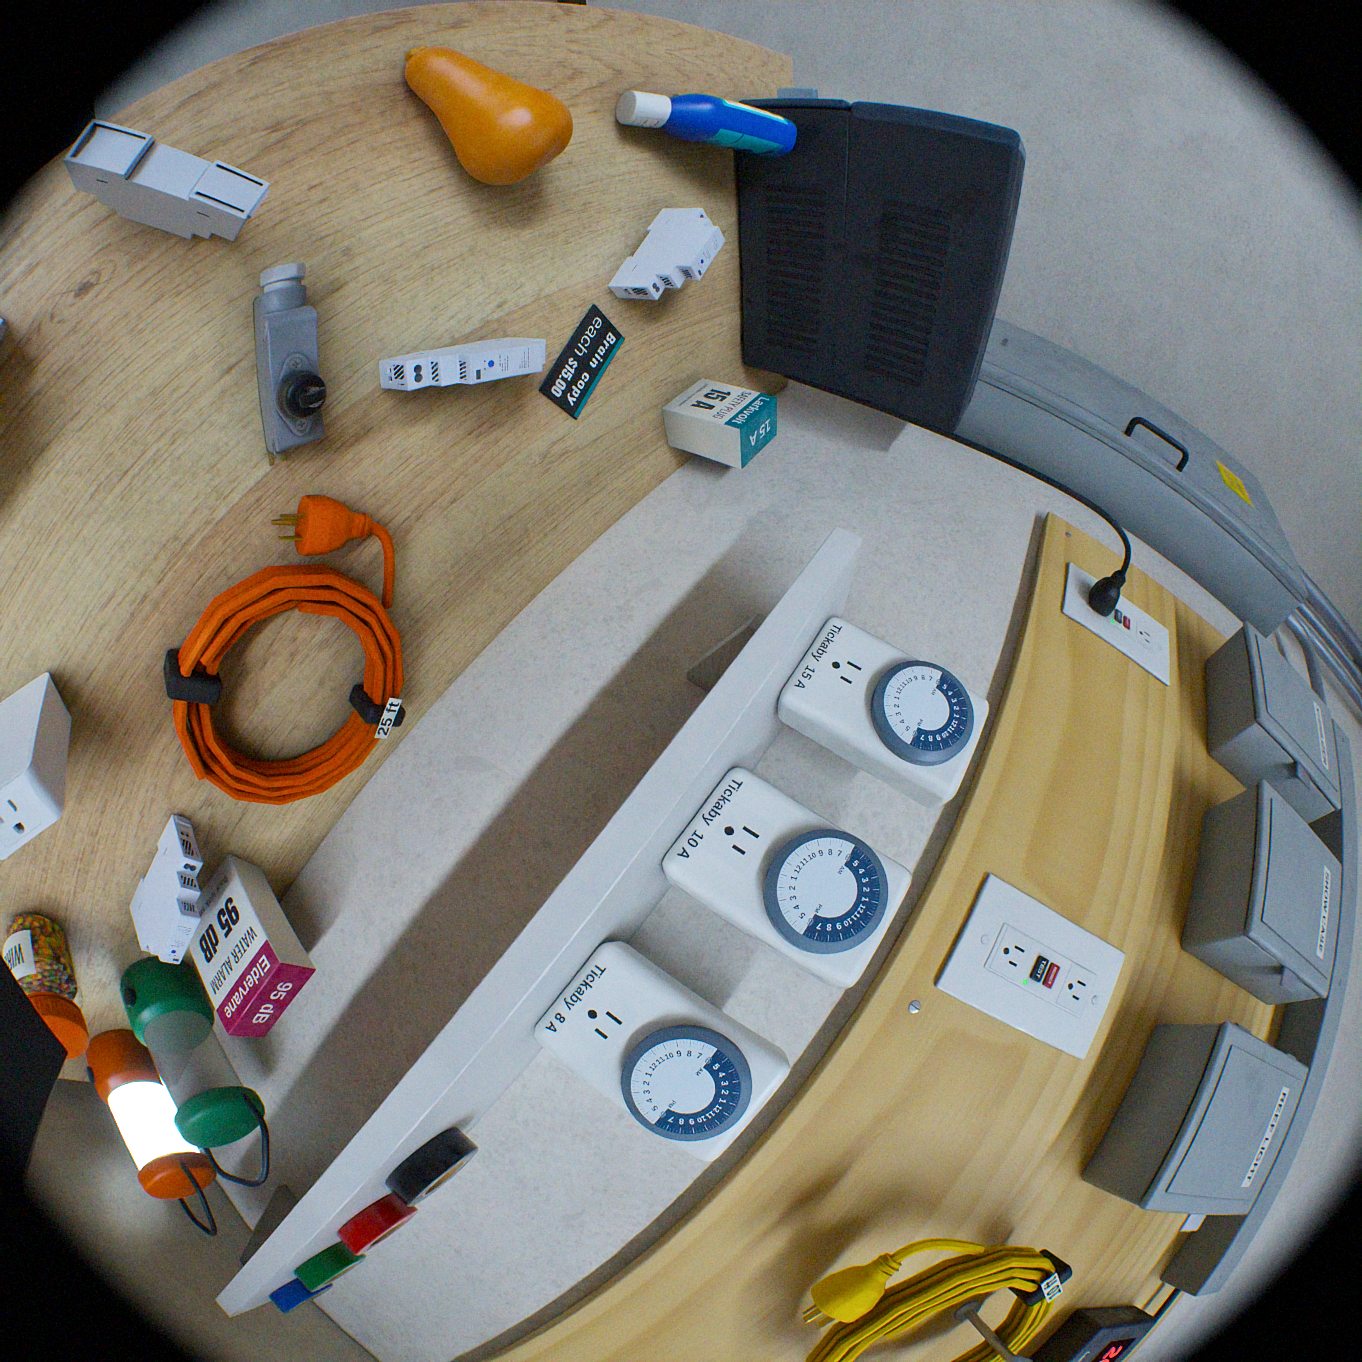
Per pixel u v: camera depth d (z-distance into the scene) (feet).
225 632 0.569
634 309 1.087
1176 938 0.689
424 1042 0.817
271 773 0.797
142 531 0.404
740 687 0.746
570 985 0.679
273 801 0.800
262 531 0.631
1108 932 0.754
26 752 0.188
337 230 0.407
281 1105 0.657
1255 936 0.436
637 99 0.513
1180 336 1.277
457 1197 0.600
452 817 1.106
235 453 0.509
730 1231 0.540
